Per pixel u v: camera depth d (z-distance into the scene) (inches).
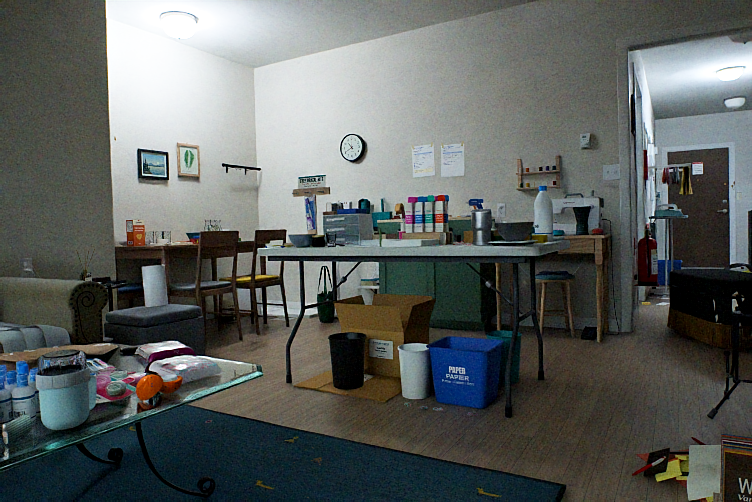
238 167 208.14
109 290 128.42
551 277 147.15
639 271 165.43
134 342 107.65
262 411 94.40
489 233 89.76
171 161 184.79
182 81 189.02
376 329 114.01
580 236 140.80
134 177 171.99
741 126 331.12
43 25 120.94
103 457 75.21
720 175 338.37
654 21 145.42
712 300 128.89
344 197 200.76
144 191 175.25
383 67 189.79
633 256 163.63
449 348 93.90
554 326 162.81
